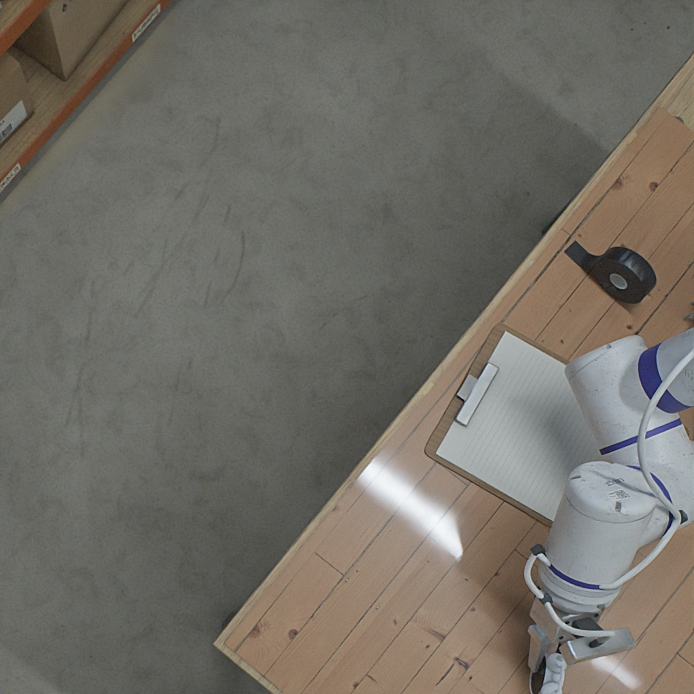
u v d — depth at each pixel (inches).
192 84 88.38
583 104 88.16
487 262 86.45
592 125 87.93
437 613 51.53
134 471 84.29
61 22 75.59
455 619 51.50
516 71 88.52
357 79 88.44
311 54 88.71
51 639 82.63
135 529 83.71
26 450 84.50
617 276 52.43
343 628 51.44
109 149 87.67
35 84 82.97
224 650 51.42
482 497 52.24
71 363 85.39
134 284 86.22
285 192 87.20
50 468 84.32
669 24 89.05
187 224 86.86
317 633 51.41
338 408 84.93
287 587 51.69
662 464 44.33
